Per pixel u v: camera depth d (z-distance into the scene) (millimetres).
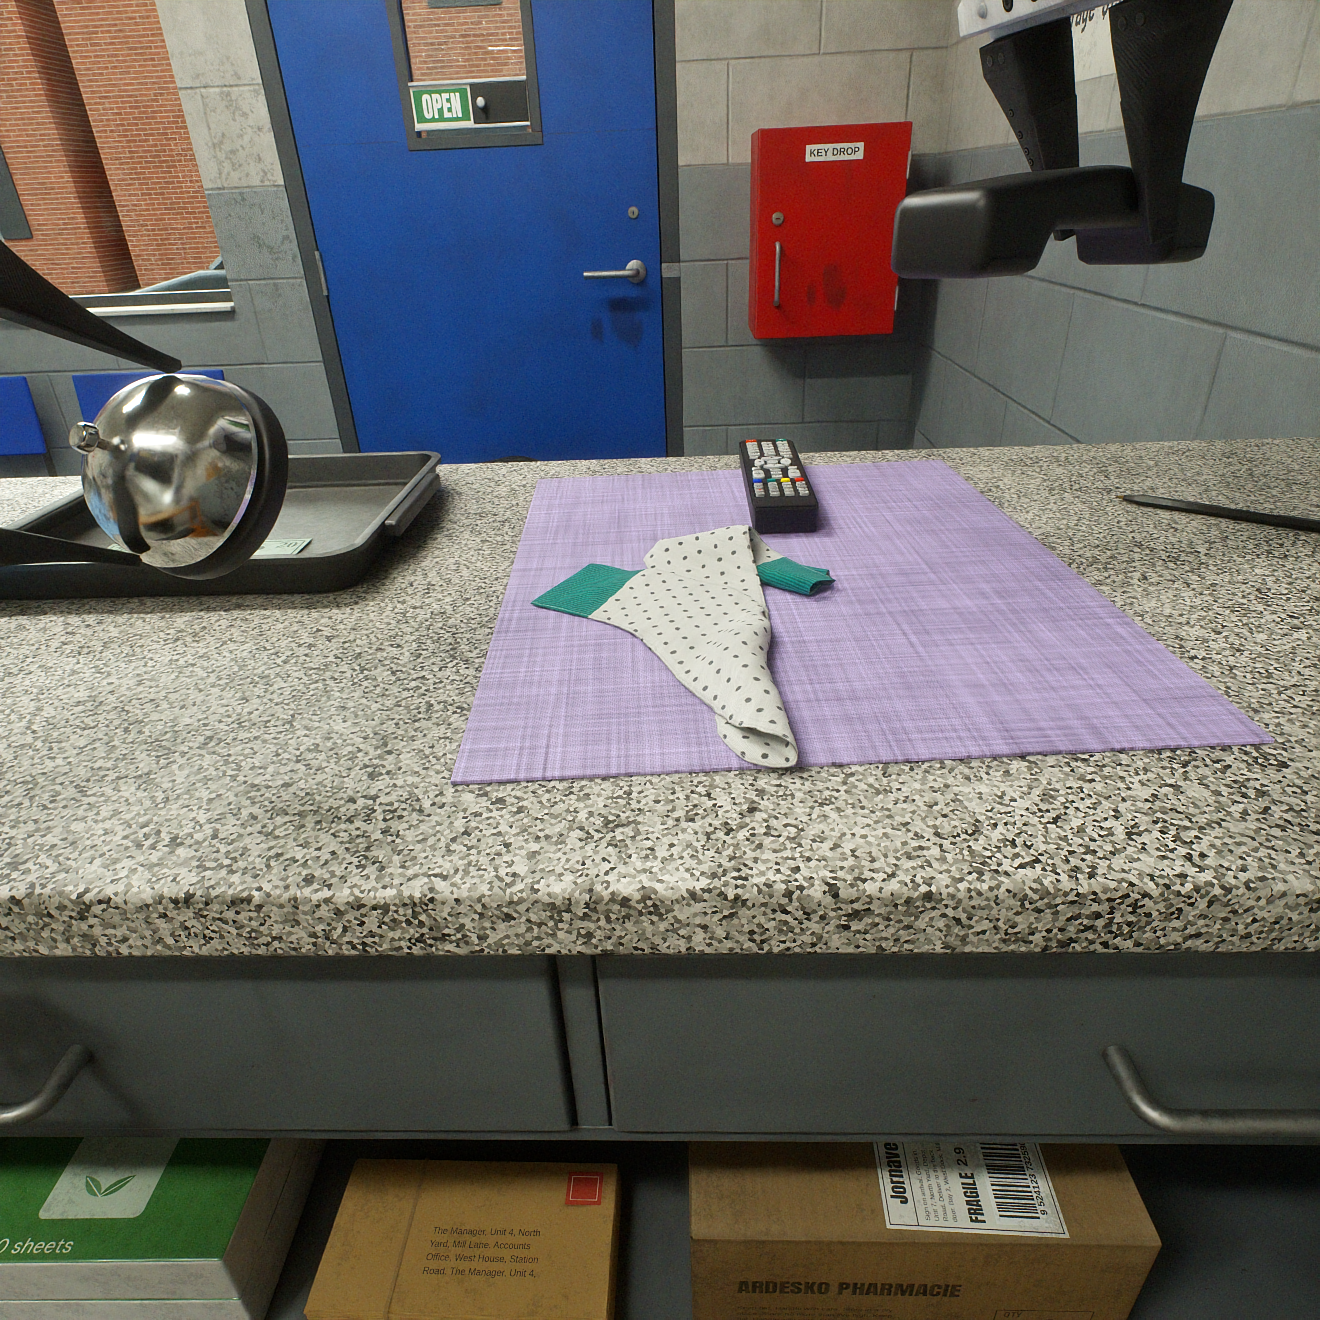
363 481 759
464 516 685
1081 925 311
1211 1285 640
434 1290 622
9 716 438
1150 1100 350
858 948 321
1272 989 353
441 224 2067
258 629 517
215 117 1973
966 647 457
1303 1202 688
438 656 477
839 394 2234
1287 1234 668
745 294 2123
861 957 351
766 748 374
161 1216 616
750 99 1923
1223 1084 383
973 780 359
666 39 1874
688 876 316
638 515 665
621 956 356
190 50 1911
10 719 436
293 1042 390
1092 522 617
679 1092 399
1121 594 510
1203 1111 345
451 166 2007
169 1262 590
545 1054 388
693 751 383
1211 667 432
